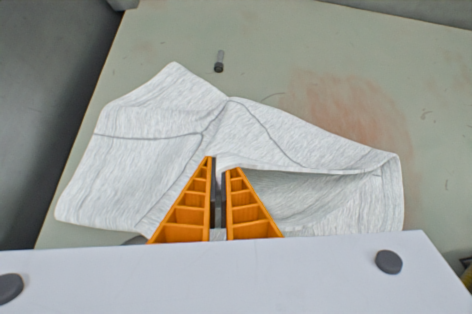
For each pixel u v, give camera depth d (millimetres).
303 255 72
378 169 287
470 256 270
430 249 78
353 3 402
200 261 67
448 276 71
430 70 385
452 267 277
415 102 357
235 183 134
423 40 408
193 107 291
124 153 260
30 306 55
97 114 276
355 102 339
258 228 113
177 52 322
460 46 418
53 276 60
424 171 317
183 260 67
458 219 300
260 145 252
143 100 287
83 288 59
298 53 354
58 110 268
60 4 274
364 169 221
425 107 356
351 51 372
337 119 323
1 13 225
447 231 292
